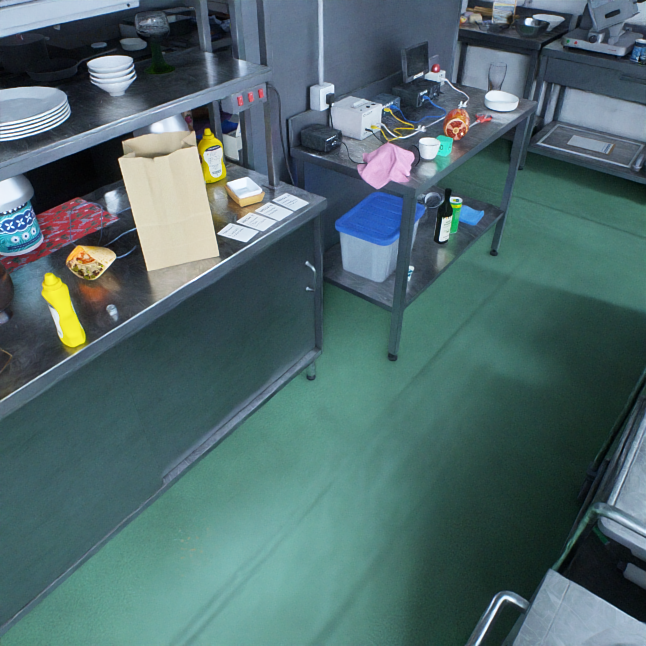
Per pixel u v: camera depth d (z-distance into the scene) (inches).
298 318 85.19
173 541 74.17
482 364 100.21
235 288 69.69
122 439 62.68
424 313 111.35
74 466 58.24
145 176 54.92
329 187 102.31
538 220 139.88
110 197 73.83
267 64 66.46
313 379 97.11
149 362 62.55
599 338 105.56
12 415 49.38
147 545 73.69
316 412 91.64
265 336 79.78
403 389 95.57
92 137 51.33
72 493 59.61
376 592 68.98
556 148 155.28
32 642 63.96
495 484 80.99
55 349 51.94
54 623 65.71
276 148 74.13
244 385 80.59
